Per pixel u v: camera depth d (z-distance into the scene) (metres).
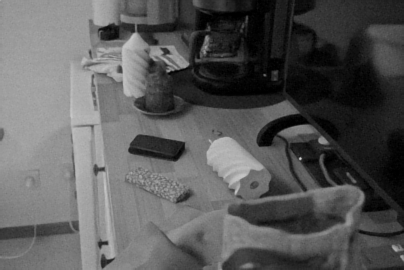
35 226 2.283
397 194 0.766
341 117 0.920
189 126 1.175
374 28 0.799
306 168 1.005
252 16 1.385
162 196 0.903
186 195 0.911
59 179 2.290
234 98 1.329
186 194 0.910
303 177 0.987
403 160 0.746
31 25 1.998
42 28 2.012
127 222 0.840
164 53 1.611
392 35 0.754
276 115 1.247
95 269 1.797
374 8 0.796
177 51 1.687
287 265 0.324
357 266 0.383
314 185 0.962
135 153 1.044
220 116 1.231
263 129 1.088
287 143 1.101
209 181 0.963
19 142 2.187
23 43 2.021
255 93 1.367
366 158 0.845
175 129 1.159
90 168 1.631
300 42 1.072
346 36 0.885
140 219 0.848
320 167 1.008
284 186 0.955
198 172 0.991
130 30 1.874
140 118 1.206
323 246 0.340
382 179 0.803
